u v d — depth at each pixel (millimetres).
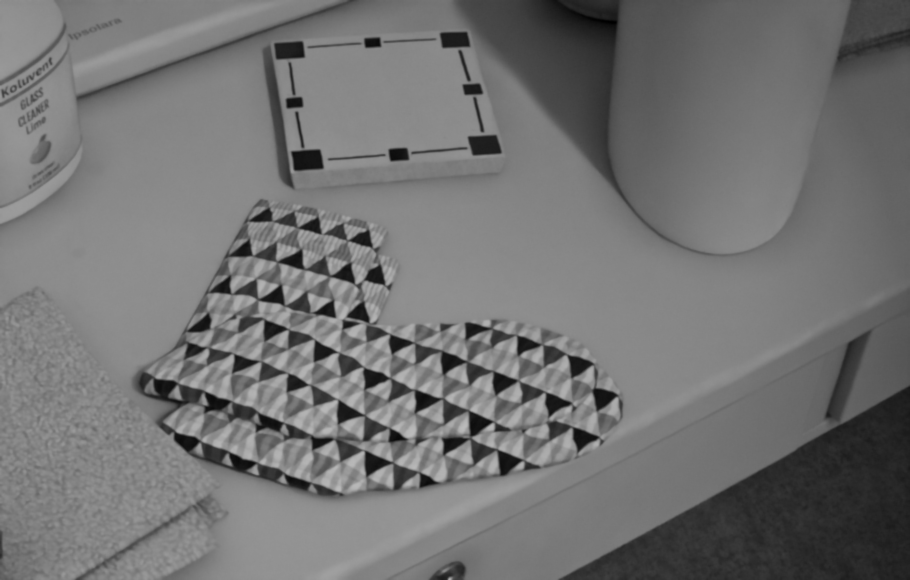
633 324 696
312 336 677
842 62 814
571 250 726
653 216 728
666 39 659
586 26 836
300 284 705
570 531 740
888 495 1558
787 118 664
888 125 780
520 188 754
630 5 686
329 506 637
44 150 735
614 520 756
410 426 651
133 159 776
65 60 722
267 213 739
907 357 813
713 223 707
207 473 633
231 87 810
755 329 692
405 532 628
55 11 707
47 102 720
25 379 668
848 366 797
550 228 736
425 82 789
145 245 737
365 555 622
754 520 1546
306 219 734
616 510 751
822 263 717
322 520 633
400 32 836
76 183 766
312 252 718
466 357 675
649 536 1539
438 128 765
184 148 780
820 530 1534
